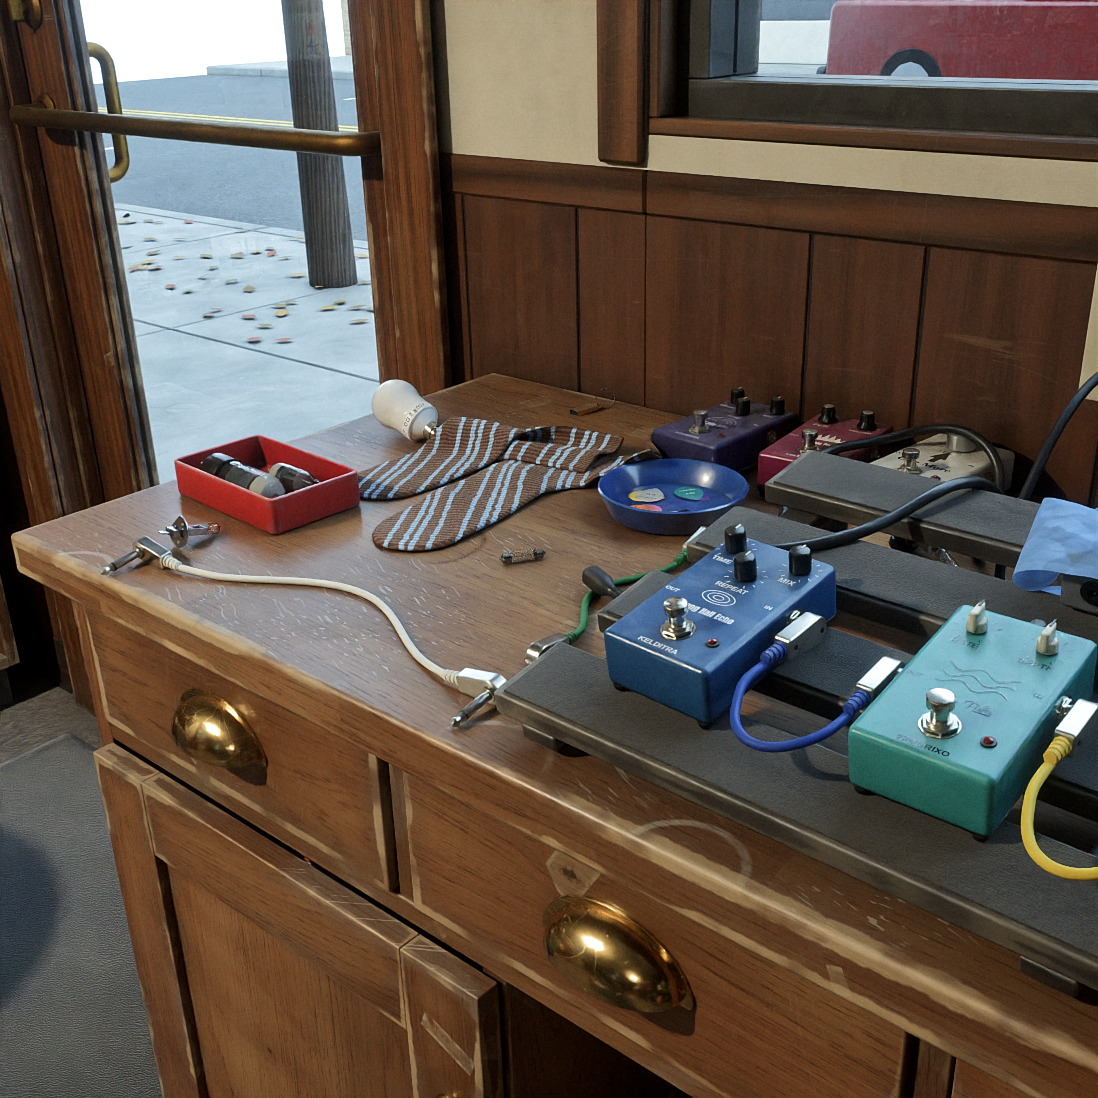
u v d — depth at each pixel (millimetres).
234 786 929
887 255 1017
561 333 1274
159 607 861
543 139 1209
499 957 773
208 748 884
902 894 543
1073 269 926
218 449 1065
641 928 671
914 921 555
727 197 1095
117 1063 1532
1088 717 557
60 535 976
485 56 1222
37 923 1766
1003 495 788
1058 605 684
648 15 1092
